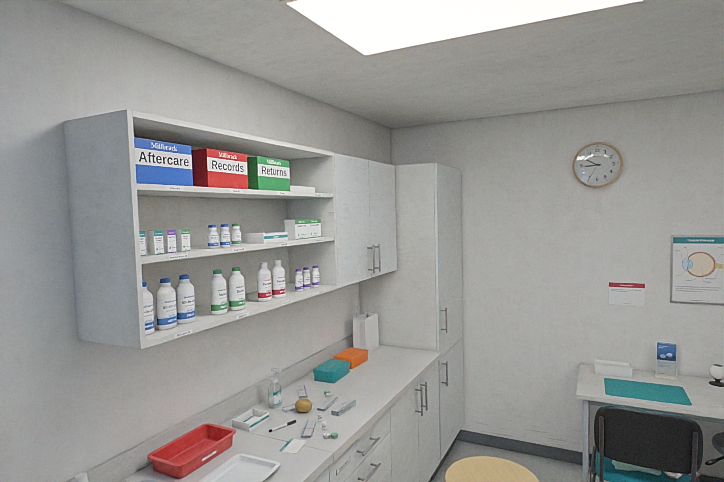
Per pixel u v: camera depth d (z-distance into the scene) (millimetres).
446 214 3196
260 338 2341
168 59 1829
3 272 1326
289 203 2511
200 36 1769
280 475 1648
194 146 1940
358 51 1937
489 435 3592
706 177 2876
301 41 1847
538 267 3354
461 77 2400
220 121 2082
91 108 1552
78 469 1522
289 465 1713
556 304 3317
